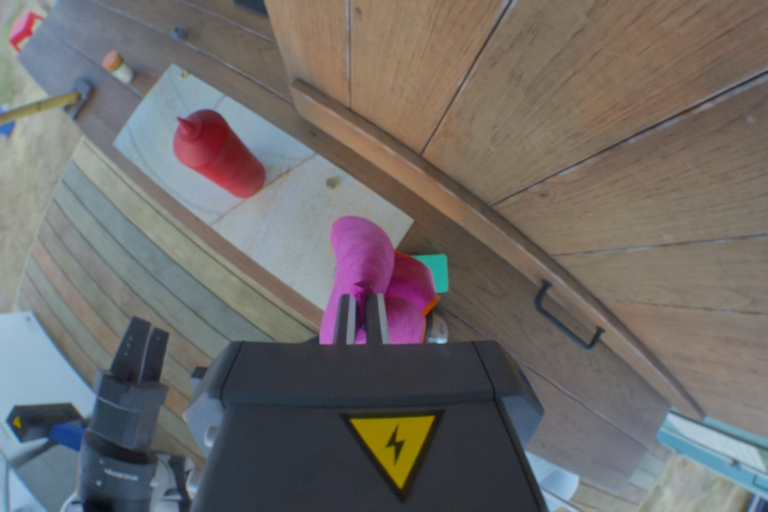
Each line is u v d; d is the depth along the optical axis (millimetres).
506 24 149
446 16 170
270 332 1421
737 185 112
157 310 1361
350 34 246
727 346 230
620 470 580
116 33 487
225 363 84
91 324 1308
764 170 87
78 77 457
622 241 259
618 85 134
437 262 485
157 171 497
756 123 76
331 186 530
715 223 148
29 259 1249
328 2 211
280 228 519
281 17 262
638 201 200
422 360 92
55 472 667
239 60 520
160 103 499
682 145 130
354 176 536
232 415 71
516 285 559
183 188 502
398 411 77
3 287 1199
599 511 1585
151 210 1372
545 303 564
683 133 123
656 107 125
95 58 480
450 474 60
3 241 1208
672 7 72
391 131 379
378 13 199
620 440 580
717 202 135
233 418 70
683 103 108
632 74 121
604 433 575
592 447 571
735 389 271
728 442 490
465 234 552
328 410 76
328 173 530
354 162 536
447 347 98
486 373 86
